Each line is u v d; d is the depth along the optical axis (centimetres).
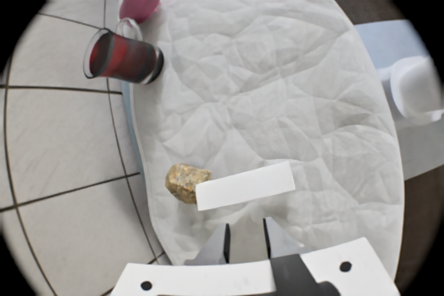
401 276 78.5
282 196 22.7
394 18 66.5
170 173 23.7
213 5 22.9
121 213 30.0
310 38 18.7
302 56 19.7
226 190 20.0
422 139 27.9
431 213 70.2
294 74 20.5
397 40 26.9
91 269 21.4
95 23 30.7
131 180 34.0
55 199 20.2
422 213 73.8
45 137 20.6
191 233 28.1
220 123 24.6
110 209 28.3
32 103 18.8
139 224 32.6
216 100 24.5
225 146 24.7
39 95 19.9
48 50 20.9
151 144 28.9
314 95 19.9
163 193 29.0
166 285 7.8
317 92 19.7
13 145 15.6
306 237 22.0
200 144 25.9
